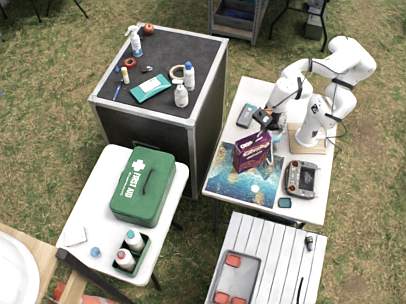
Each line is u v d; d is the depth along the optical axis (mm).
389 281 2093
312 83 2994
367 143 2664
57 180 2494
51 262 744
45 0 3746
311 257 1516
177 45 1874
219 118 2355
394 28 3458
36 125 2762
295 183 1669
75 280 868
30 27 3479
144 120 1682
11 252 681
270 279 1469
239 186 1704
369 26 3452
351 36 3349
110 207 1500
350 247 2230
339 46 1337
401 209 2362
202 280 2139
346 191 2448
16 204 2389
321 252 1526
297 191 1649
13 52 3258
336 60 1307
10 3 3770
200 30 3364
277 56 3169
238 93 2015
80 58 3183
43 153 2605
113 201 1512
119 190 1540
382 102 2889
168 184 1617
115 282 2129
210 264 2182
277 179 1722
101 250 1520
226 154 1799
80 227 1549
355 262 2174
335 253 2212
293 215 1623
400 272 2120
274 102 1335
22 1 3772
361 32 3371
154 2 3629
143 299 2075
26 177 2522
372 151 2625
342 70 1324
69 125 2772
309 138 1764
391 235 2262
